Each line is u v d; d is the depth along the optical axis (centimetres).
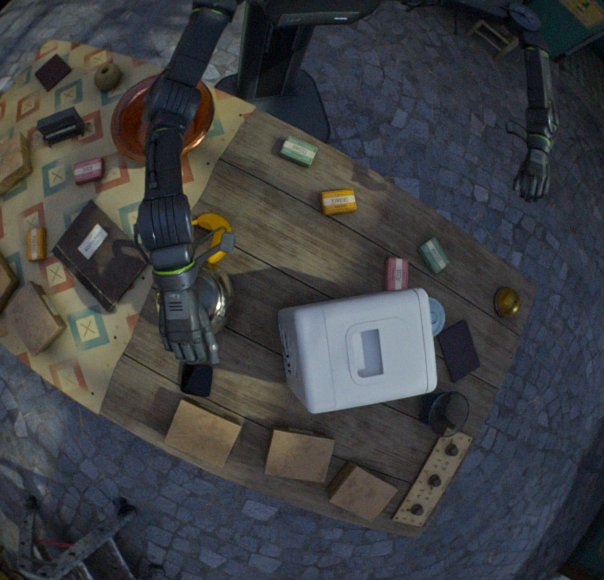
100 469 151.1
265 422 89.5
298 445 83.7
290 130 92.6
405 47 187.2
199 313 54.5
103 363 82.5
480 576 189.4
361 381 66.1
